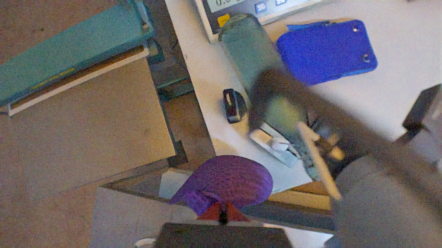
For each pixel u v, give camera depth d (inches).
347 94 18.19
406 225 3.52
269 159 18.62
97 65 22.73
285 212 40.36
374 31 18.25
